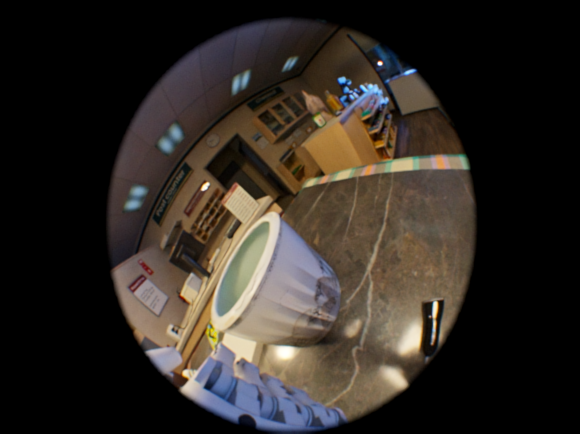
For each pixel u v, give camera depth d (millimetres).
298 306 114
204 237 2110
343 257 223
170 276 1373
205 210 1916
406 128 1217
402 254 134
